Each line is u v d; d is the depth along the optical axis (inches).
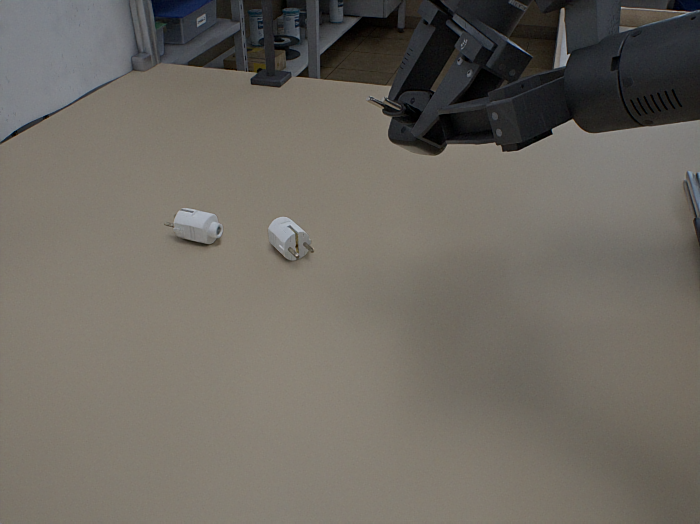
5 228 31.59
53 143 39.82
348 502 19.01
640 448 20.67
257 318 25.97
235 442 20.82
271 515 18.65
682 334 25.24
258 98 46.30
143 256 29.61
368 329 25.43
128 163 37.55
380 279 28.19
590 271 28.73
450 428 21.32
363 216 32.64
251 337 25.02
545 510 18.81
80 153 38.65
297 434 21.10
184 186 35.24
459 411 21.93
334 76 139.78
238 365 23.74
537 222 32.21
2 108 40.01
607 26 15.52
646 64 14.11
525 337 25.07
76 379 23.13
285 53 126.66
